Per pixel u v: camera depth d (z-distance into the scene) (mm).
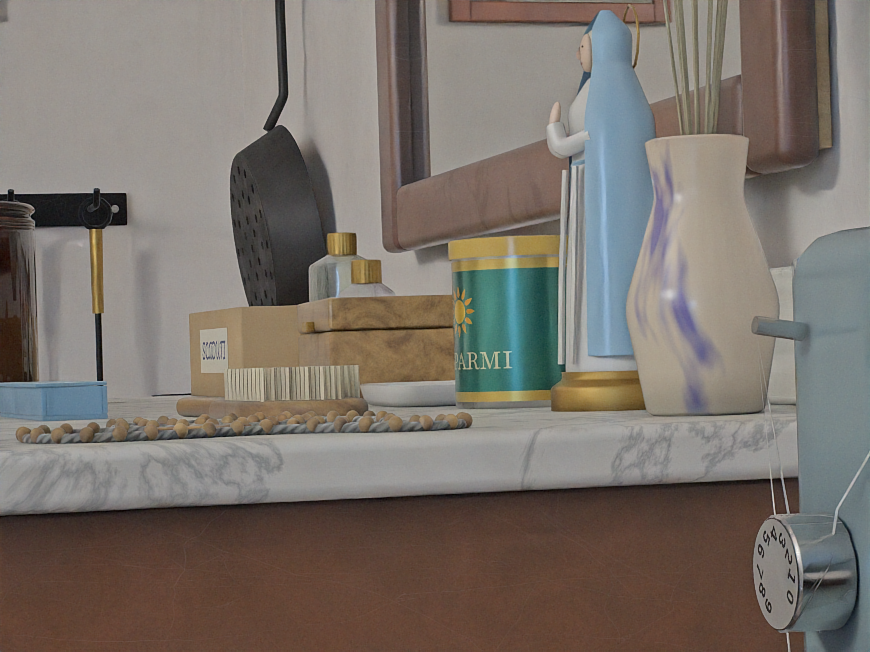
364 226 2149
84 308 2709
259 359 1829
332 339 1443
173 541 873
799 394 527
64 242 2705
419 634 898
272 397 1094
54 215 2692
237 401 1113
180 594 874
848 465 502
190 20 2750
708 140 996
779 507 940
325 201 2318
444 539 902
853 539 501
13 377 1481
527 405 1227
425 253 1928
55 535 862
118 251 2721
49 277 2699
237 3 2766
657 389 1001
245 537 881
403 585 897
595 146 1127
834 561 497
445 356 1456
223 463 864
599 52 1138
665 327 990
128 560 869
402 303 1452
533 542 911
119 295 2721
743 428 921
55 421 1253
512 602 909
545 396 1228
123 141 2726
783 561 502
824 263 514
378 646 894
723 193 1000
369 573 893
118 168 2723
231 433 915
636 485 925
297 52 2438
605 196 1125
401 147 1892
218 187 2755
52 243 2701
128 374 2721
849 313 500
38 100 2700
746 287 989
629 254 1124
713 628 931
